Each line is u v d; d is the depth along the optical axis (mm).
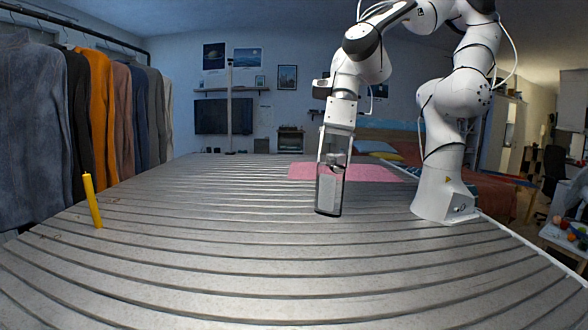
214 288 289
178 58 3015
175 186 729
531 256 305
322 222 517
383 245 413
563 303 168
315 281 317
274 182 815
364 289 296
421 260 354
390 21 429
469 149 3229
